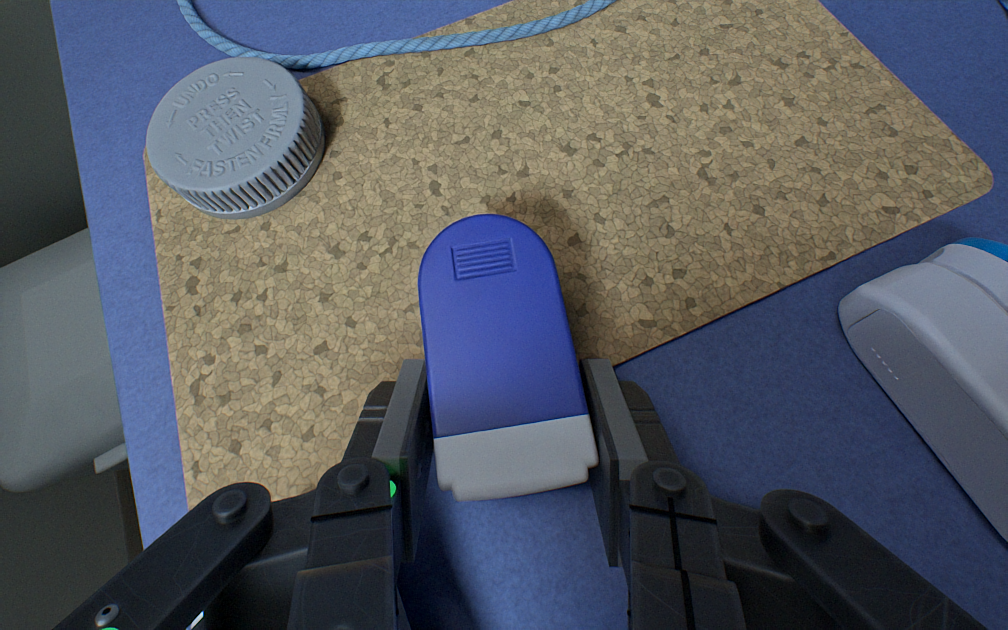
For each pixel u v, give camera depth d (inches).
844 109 6.77
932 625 2.53
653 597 2.51
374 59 7.80
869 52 7.14
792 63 7.16
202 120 6.57
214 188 6.11
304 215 6.72
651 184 6.52
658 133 6.84
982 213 6.17
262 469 5.43
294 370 5.85
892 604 2.64
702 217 6.27
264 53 8.00
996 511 4.58
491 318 4.65
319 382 5.77
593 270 6.09
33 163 25.29
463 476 4.14
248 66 6.91
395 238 6.47
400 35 8.18
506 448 4.20
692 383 5.60
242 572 3.19
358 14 8.46
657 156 6.69
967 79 7.00
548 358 4.47
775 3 7.66
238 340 6.06
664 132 6.84
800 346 5.68
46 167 25.81
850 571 2.81
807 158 6.50
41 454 21.18
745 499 5.10
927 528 4.88
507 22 7.92
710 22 7.60
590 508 5.17
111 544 31.54
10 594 24.69
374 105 7.42
